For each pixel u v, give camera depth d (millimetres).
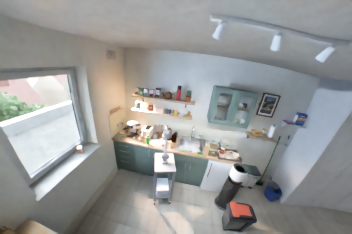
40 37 805
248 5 415
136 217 1766
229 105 1884
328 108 1518
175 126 2532
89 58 1395
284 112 2033
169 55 2023
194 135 2462
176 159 2174
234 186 1764
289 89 1867
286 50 855
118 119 2341
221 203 2025
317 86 1734
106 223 1608
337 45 486
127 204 1942
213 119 2021
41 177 1133
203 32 867
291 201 2010
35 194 953
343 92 1332
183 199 2153
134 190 2212
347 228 1668
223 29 569
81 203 1569
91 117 1658
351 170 1546
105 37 1288
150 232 1594
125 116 2606
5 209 722
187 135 2568
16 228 754
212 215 1904
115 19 736
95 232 1464
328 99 1528
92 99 1588
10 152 829
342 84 1350
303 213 1877
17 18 634
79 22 769
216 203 2098
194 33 923
